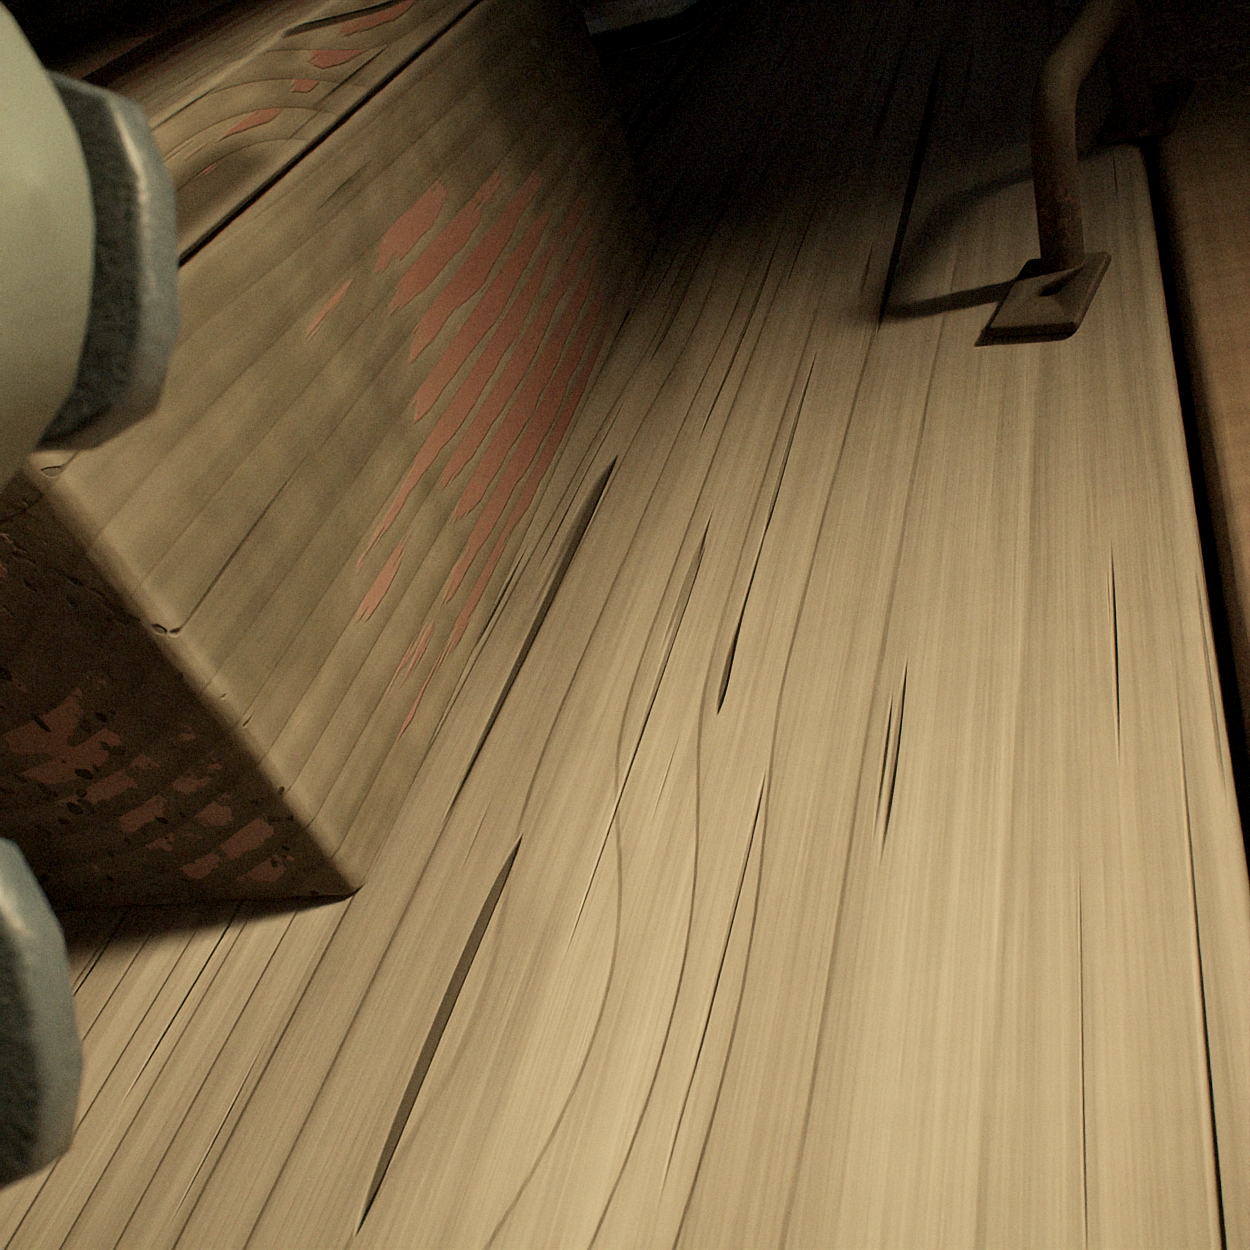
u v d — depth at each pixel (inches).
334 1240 5.40
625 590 8.64
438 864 7.08
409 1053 6.07
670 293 12.68
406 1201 5.43
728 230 13.53
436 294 8.81
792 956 5.74
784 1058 5.34
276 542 6.73
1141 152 11.63
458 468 8.77
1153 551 7.07
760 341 11.05
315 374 7.28
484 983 6.26
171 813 6.88
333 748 6.96
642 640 8.10
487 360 9.43
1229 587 6.73
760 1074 5.32
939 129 13.74
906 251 11.48
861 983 5.50
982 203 11.74
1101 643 6.64
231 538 6.39
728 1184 4.98
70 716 6.47
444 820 7.36
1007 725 6.41
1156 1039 4.84
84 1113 6.51
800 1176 4.91
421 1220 5.33
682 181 15.46
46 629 6.03
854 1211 4.72
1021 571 7.33
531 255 10.47
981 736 6.41
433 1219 5.31
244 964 6.98
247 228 6.86
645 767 7.12
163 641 5.93
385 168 8.37
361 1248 5.32
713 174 15.25
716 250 13.18
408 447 8.16
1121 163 11.37
